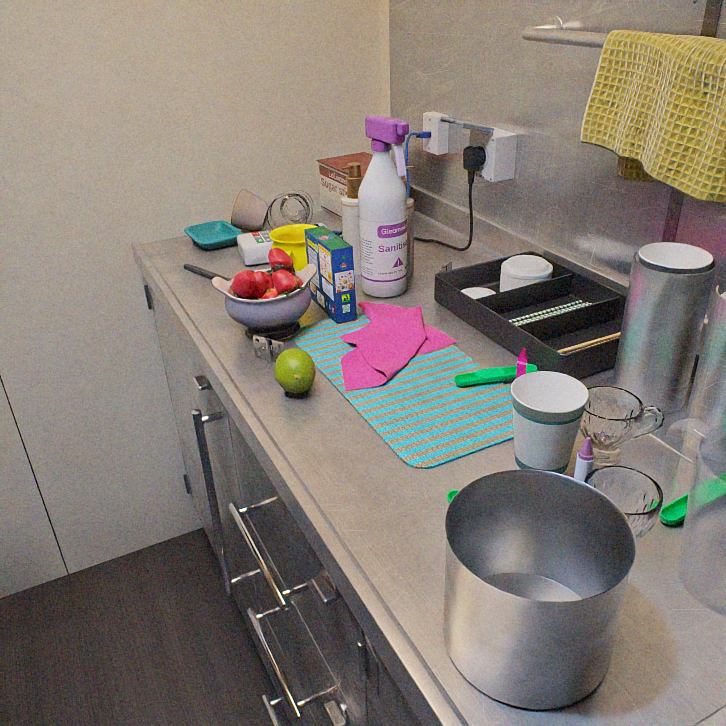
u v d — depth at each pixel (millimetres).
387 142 1130
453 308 1185
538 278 1201
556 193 1240
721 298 754
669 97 880
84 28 1371
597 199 1155
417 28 1497
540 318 1147
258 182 1670
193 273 1392
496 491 628
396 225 1194
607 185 1128
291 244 1255
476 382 979
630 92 950
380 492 799
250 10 1495
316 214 1692
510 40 1246
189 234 1521
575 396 793
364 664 750
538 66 1199
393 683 689
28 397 1642
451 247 1451
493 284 1285
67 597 1838
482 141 1311
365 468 838
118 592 1847
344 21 1597
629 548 551
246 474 1103
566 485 614
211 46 1491
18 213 1461
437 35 1439
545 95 1202
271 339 1048
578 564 642
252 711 1539
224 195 1646
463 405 943
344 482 817
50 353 1621
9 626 1762
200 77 1508
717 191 871
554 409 820
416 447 866
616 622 549
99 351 1673
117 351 1693
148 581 1876
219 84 1532
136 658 1668
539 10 1164
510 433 884
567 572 657
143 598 1826
